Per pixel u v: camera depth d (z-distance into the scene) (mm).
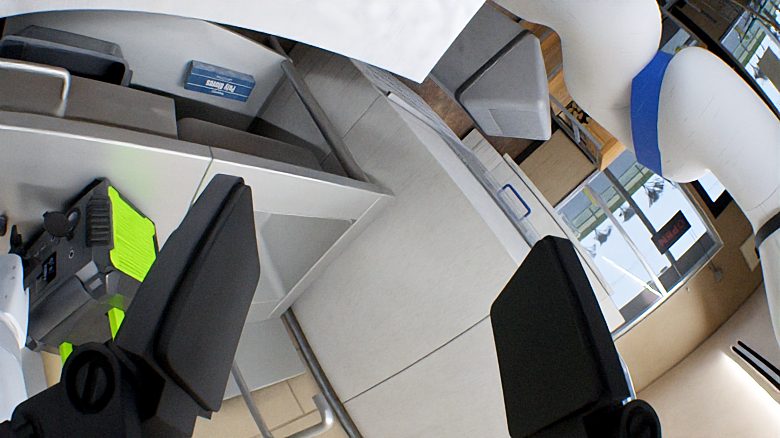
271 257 910
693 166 192
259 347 842
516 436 57
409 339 794
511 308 74
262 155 623
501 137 2987
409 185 814
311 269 822
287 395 819
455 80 1035
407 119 877
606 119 280
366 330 867
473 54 1006
